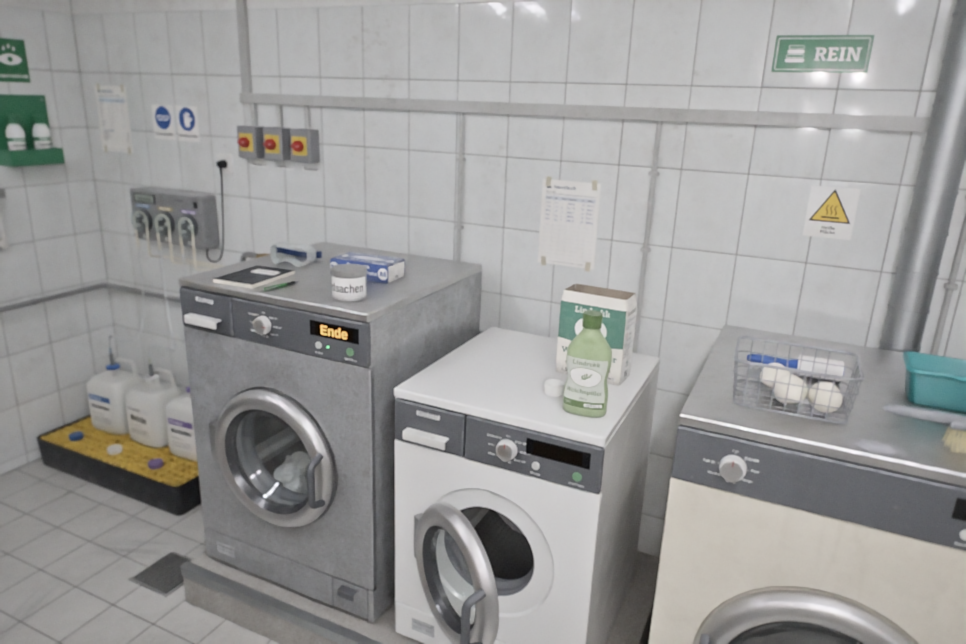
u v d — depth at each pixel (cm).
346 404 200.2
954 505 130.5
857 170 199.4
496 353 219.1
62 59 320.6
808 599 145.4
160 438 324.2
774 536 148.1
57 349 341.4
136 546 279.1
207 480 237.3
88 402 361.5
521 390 191.7
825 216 205.8
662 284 232.8
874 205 199.8
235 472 224.8
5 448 326.1
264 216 301.9
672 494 156.0
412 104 253.5
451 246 264.8
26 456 336.0
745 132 209.7
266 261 242.2
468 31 239.6
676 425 243.7
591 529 174.8
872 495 136.5
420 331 215.9
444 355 233.8
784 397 152.3
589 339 171.2
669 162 221.6
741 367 178.0
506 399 185.6
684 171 220.3
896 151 194.0
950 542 132.5
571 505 175.5
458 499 192.3
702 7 206.0
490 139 246.4
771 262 216.0
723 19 204.4
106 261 356.5
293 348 202.8
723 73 208.1
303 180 287.5
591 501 172.7
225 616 241.4
